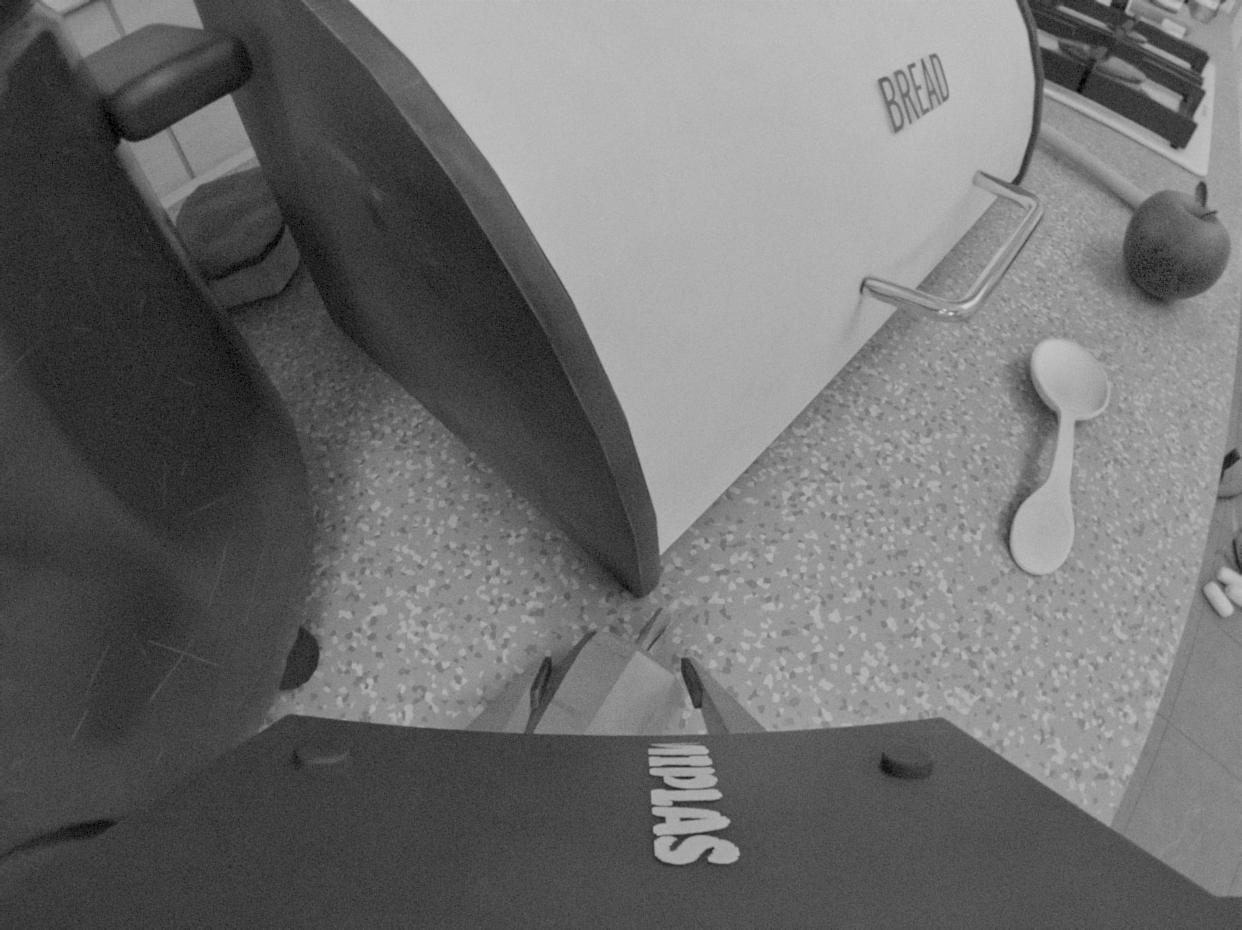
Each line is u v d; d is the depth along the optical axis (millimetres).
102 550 93
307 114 130
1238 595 1034
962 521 202
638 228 132
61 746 86
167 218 131
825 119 164
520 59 116
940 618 183
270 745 63
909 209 208
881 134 183
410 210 124
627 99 127
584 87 123
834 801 54
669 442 157
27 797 80
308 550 179
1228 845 775
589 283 127
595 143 124
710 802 56
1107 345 251
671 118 134
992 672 171
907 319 258
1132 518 199
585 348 125
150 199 117
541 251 121
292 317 269
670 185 135
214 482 127
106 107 98
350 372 247
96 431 91
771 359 177
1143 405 230
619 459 139
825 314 190
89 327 87
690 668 161
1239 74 1386
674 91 134
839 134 168
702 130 139
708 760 66
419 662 179
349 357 252
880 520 203
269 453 158
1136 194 316
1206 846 784
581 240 124
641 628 185
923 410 229
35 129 70
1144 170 362
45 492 80
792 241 165
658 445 155
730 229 148
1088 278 280
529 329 121
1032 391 235
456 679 177
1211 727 910
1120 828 835
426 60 107
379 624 186
